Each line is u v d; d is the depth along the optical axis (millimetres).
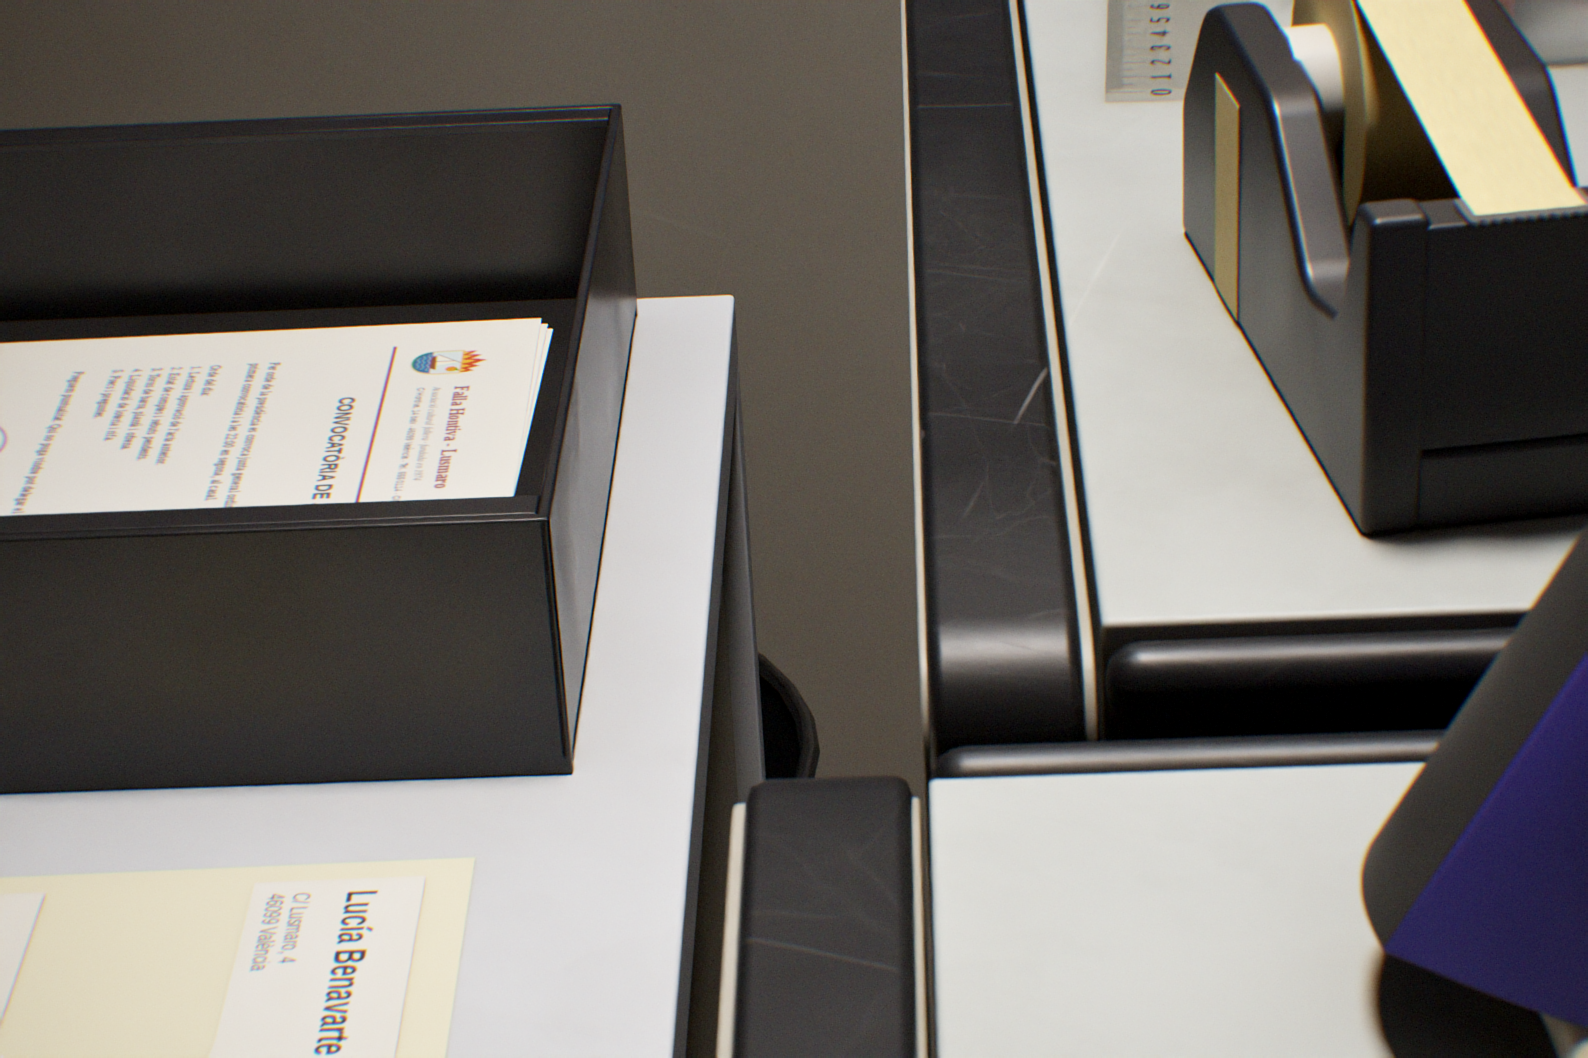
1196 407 659
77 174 989
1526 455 604
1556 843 453
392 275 1001
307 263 1000
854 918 512
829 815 537
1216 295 705
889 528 1538
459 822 767
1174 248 727
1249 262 674
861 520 1537
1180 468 636
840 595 1556
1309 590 593
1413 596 589
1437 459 603
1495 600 587
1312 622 586
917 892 523
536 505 759
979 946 504
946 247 734
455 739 779
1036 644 585
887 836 531
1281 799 535
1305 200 638
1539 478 607
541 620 765
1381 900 474
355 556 758
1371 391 595
